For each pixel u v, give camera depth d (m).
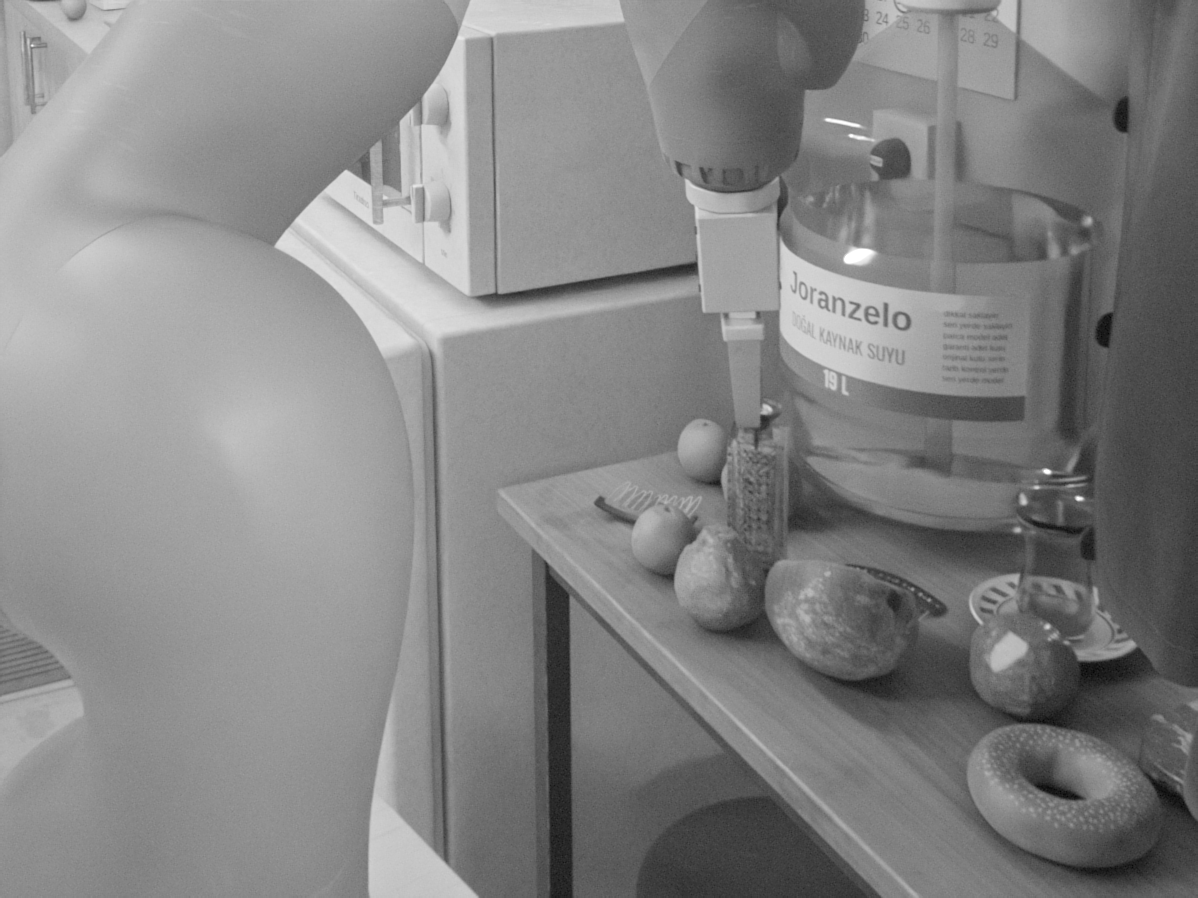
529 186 1.484
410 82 0.657
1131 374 0.693
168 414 0.525
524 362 1.460
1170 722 0.953
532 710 1.512
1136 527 0.692
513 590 1.487
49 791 0.586
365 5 0.628
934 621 1.105
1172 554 0.663
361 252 1.676
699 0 0.998
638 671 1.553
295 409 0.539
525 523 1.278
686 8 1.003
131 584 0.522
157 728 0.533
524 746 1.514
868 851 0.875
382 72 0.642
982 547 1.207
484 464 1.458
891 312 1.192
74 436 0.529
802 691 1.026
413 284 1.565
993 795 0.874
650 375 1.514
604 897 1.572
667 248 1.551
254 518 0.521
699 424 1.333
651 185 1.535
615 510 1.269
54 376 0.540
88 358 0.539
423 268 1.615
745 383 1.109
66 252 0.584
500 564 1.478
